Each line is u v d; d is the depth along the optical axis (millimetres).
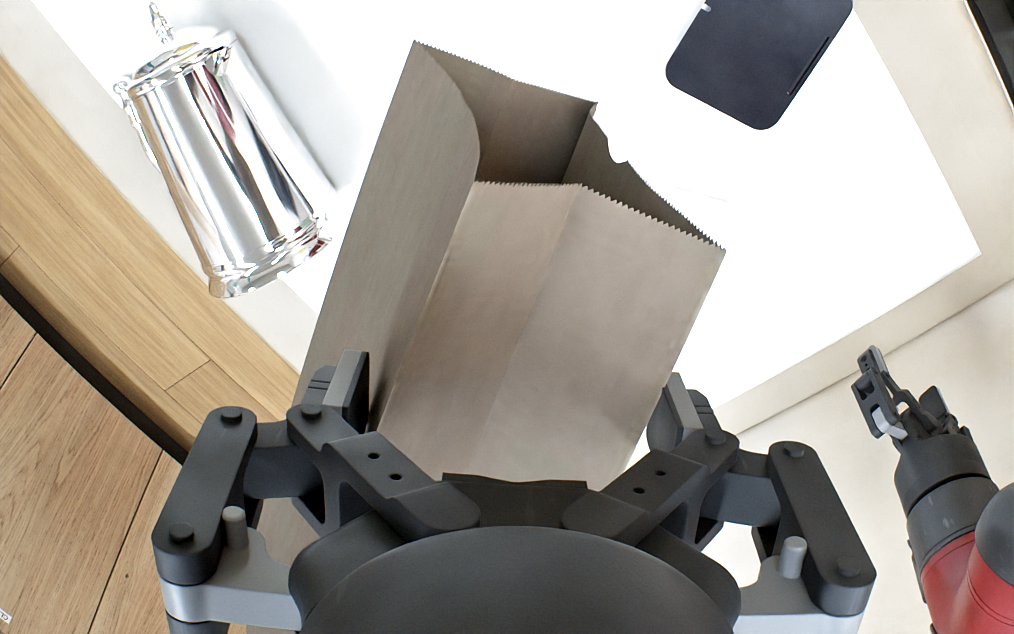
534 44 657
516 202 206
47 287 1603
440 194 248
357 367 222
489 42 655
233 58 583
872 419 654
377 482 160
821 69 669
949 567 531
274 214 599
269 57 656
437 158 264
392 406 208
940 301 781
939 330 799
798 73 654
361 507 176
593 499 159
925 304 781
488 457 241
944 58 665
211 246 598
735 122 689
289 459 186
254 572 143
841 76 671
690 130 692
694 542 187
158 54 569
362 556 145
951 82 675
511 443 239
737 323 784
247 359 1683
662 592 113
